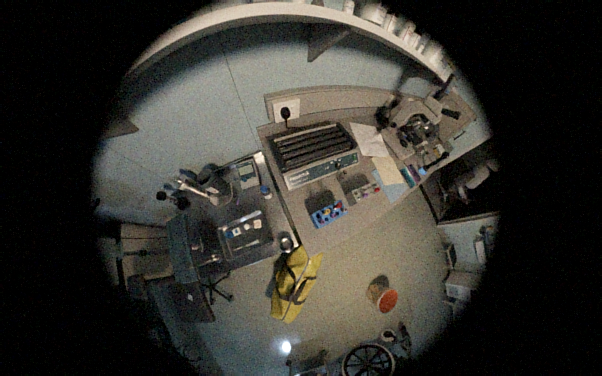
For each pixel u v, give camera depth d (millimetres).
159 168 363
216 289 867
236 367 519
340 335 772
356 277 1029
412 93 512
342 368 446
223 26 74
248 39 162
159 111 198
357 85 420
